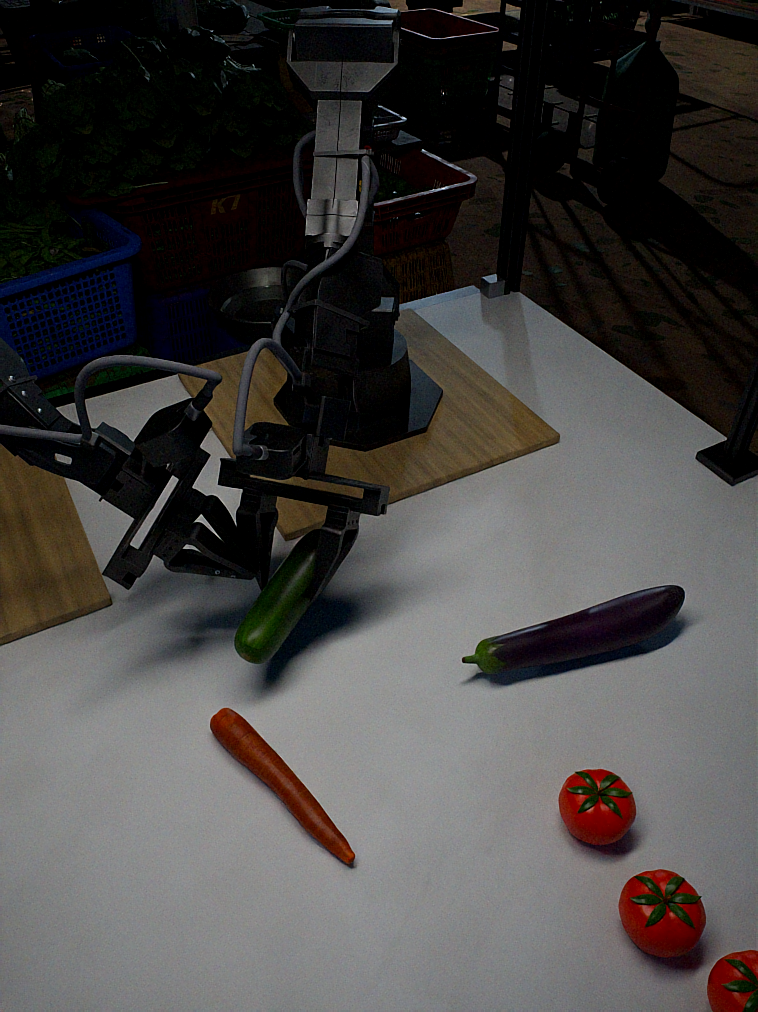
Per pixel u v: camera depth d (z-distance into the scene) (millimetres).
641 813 646
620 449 1001
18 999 544
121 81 1866
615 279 2985
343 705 724
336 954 568
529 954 567
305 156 2139
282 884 605
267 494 741
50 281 1703
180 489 698
